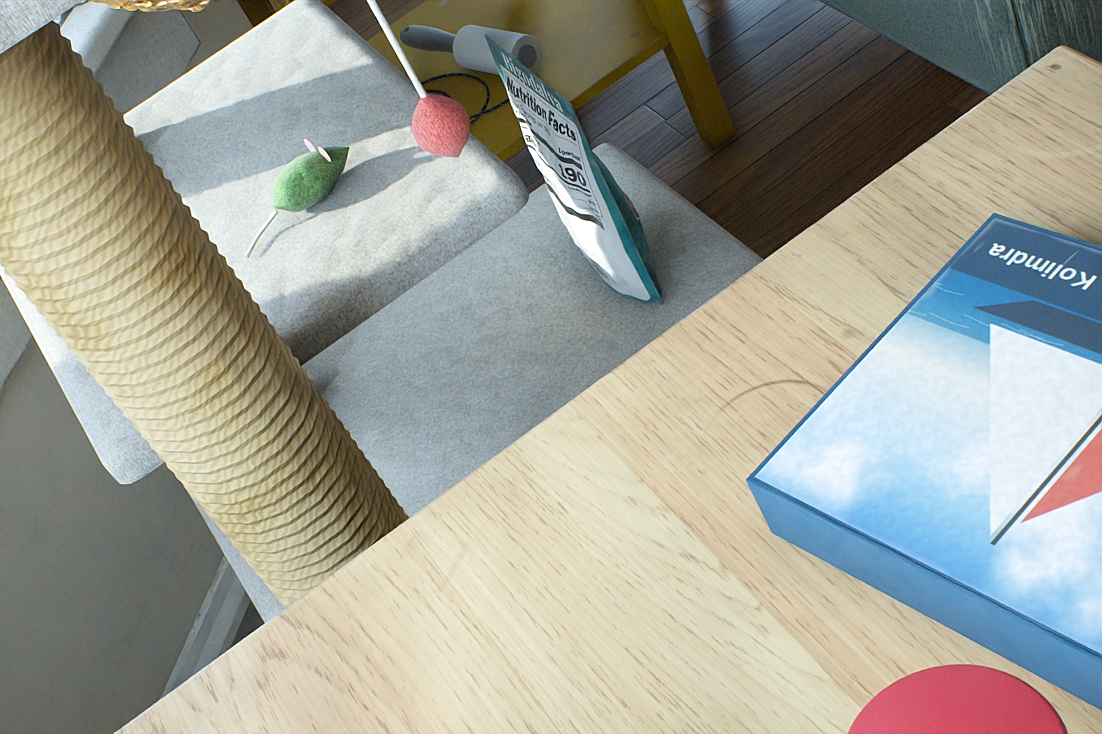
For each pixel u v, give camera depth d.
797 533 0.718
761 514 0.749
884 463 0.694
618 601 0.747
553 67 2.091
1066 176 0.815
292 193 1.100
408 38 2.202
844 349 0.795
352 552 1.009
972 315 0.729
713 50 2.299
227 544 1.351
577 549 0.776
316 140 1.170
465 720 0.735
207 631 1.657
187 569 1.650
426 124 0.903
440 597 0.788
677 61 2.071
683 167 2.158
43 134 0.805
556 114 1.255
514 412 1.322
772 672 0.692
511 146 2.024
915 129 2.038
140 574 1.591
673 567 0.748
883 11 1.859
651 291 1.337
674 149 2.189
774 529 0.734
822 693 0.677
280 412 0.947
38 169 0.813
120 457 1.026
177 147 1.235
